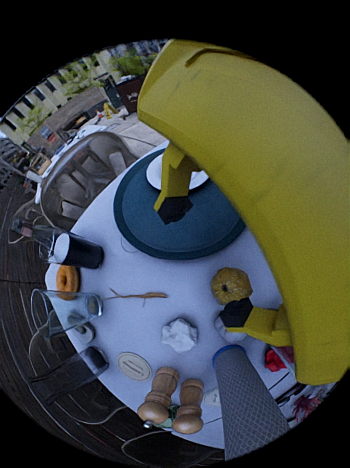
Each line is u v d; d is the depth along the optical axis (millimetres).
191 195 255
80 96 1770
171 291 234
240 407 50
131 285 254
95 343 247
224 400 75
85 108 2595
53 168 425
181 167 54
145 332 229
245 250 217
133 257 264
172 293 233
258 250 210
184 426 66
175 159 51
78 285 275
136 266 259
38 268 953
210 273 225
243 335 143
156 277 245
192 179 249
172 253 239
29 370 233
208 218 238
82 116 2911
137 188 291
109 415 220
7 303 393
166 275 242
